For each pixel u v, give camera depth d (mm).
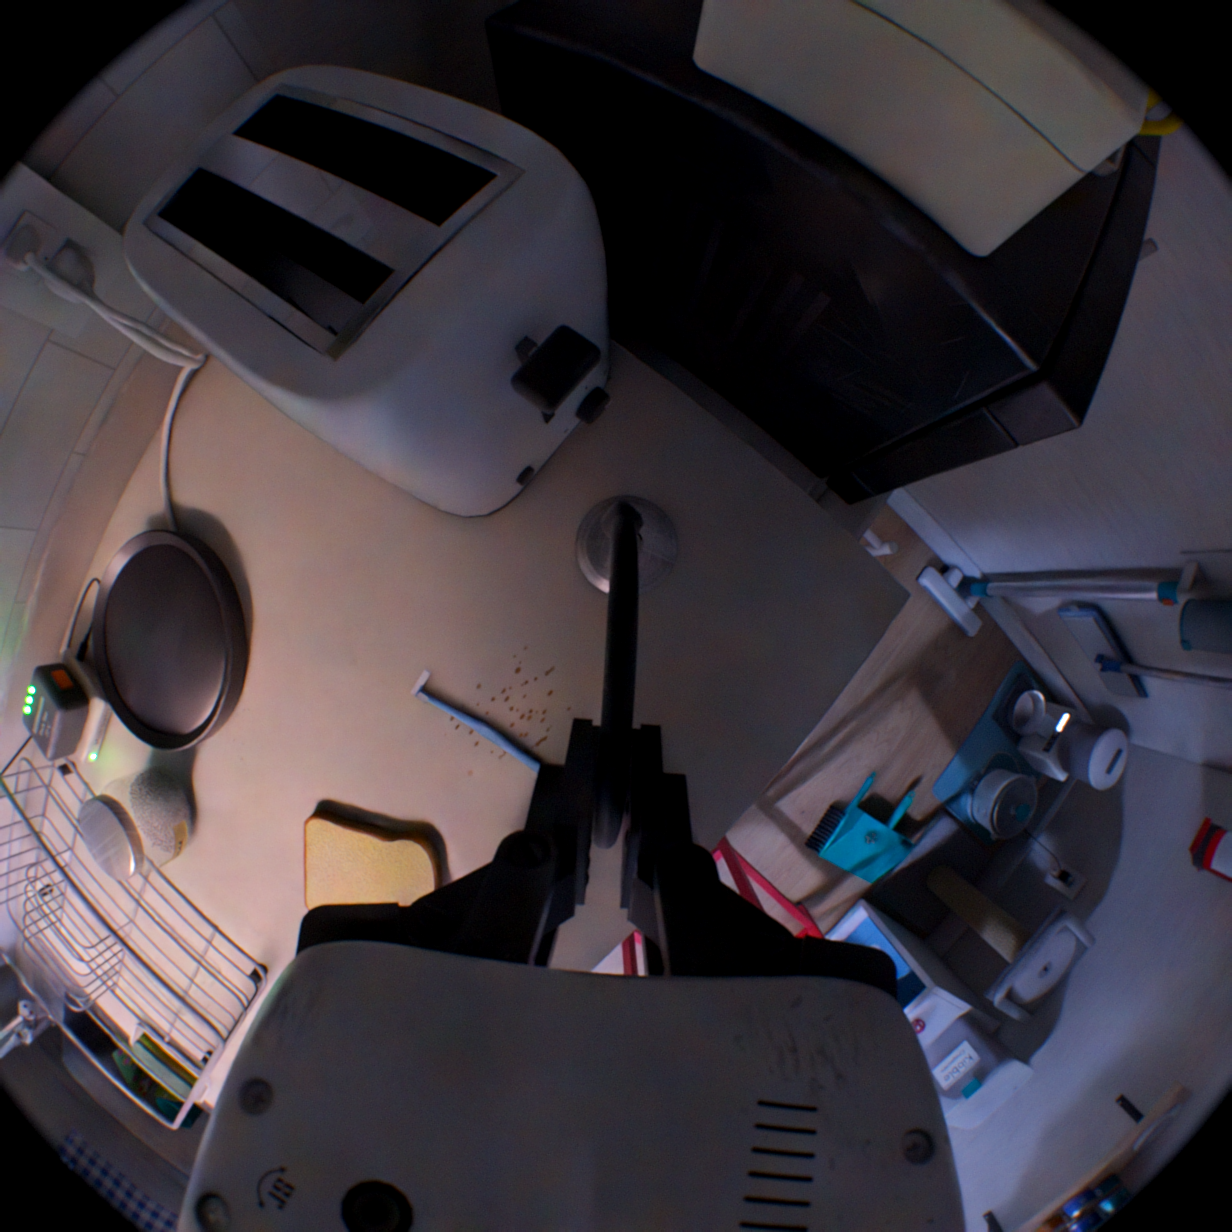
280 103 146
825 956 83
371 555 346
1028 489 798
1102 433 549
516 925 80
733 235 214
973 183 116
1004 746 1314
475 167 152
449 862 364
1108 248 150
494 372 188
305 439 338
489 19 133
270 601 346
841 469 374
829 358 255
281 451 338
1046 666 1228
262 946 366
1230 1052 321
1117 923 816
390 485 343
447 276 154
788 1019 59
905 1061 51
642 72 140
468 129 148
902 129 115
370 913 84
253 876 361
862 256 174
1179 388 372
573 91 167
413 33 222
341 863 348
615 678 126
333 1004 54
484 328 166
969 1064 763
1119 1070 539
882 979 77
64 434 241
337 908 84
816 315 230
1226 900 558
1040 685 1301
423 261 152
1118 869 913
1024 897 1148
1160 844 829
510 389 209
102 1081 428
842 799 1308
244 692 350
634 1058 53
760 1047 55
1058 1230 299
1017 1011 783
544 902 85
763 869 1315
